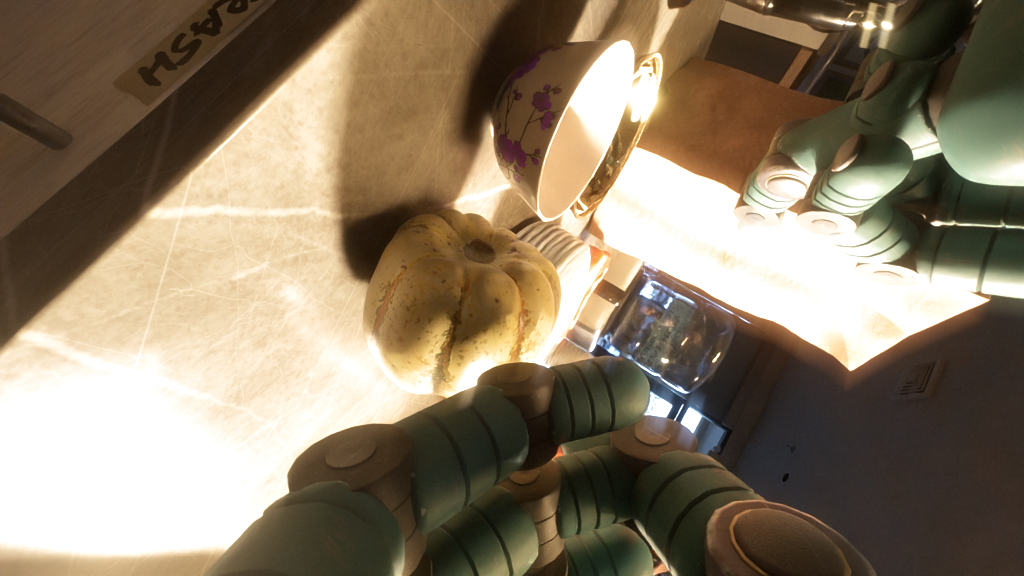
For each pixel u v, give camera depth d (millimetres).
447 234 186
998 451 2133
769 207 270
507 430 113
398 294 160
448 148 202
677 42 460
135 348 122
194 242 120
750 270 469
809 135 214
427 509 94
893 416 2926
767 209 273
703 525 110
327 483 84
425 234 176
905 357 3165
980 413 2343
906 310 392
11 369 100
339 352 215
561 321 431
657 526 122
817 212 198
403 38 145
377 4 129
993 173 141
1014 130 132
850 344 455
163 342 128
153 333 124
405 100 161
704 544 107
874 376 3373
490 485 110
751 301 487
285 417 204
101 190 109
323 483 84
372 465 90
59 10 177
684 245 497
